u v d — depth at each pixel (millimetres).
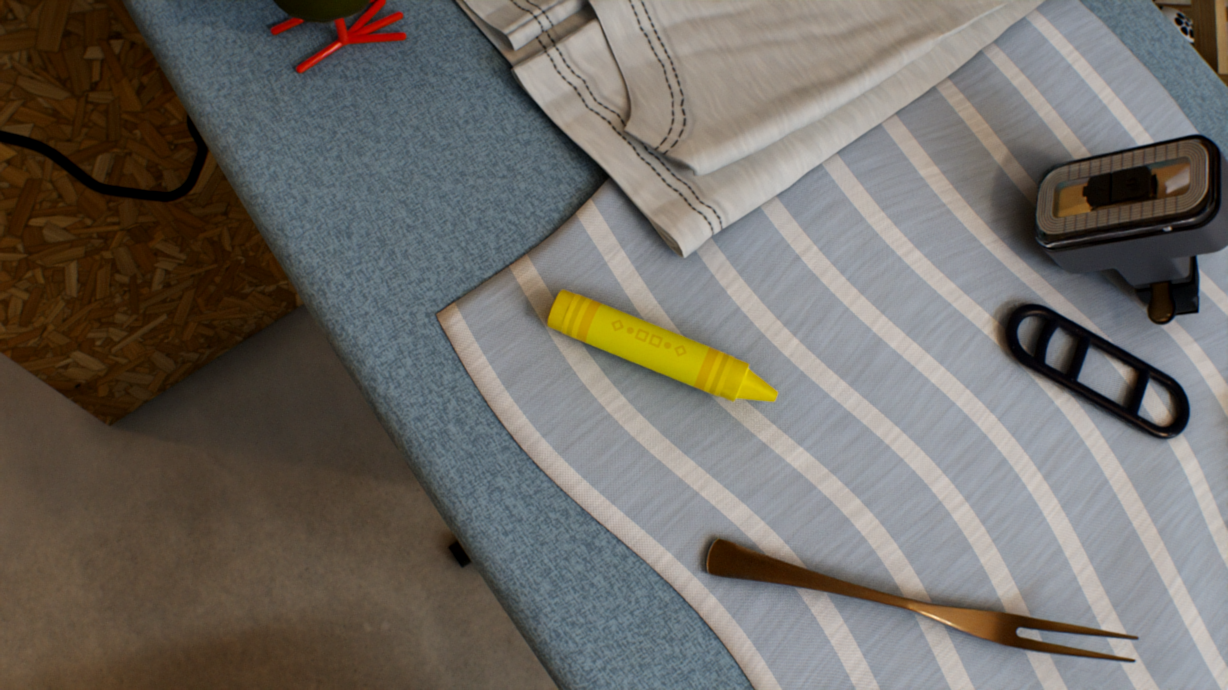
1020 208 409
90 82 735
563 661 347
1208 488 378
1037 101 425
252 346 1270
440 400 368
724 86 403
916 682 351
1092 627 360
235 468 1224
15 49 658
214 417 1240
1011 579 364
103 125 783
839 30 416
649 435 370
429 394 369
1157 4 1516
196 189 938
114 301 1001
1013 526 370
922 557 364
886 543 365
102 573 1173
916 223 403
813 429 375
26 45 662
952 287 396
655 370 367
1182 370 393
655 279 387
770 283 390
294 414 1249
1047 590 364
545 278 383
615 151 394
